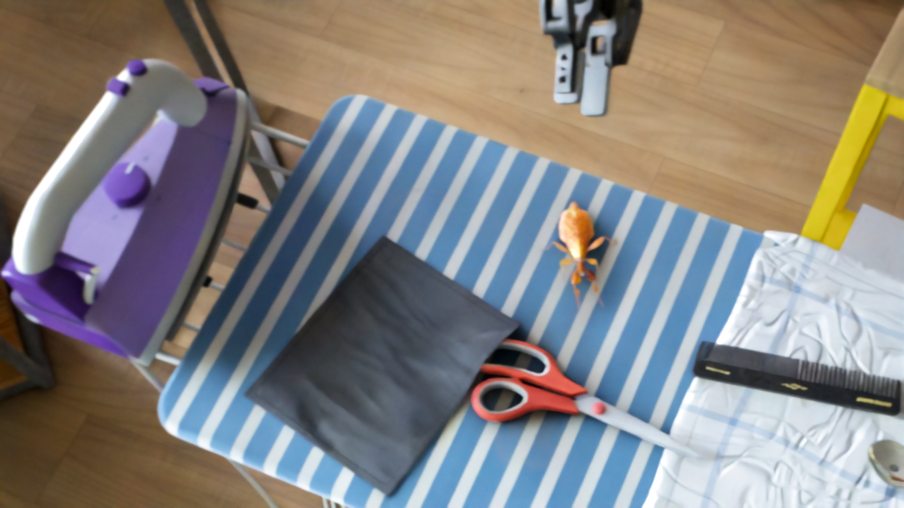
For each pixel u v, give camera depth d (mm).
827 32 2022
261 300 827
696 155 1929
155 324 801
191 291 838
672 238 843
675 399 796
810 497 768
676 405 794
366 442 784
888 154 1927
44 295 722
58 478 1725
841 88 1978
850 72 1990
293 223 851
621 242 842
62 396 1775
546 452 782
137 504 1709
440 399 795
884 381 795
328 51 2015
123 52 2018
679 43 2016
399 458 780
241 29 2035
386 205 856
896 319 816
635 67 1997
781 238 844
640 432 779
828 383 795
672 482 772
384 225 849
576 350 810
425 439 785
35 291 722
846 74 1988
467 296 824
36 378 1736
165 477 1725
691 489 771
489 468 778
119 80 732
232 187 871
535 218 851
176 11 1178
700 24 2031
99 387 1780
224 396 799
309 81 1992
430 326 816
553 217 851
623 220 849
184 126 811
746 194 1900
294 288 830
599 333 815
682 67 1997
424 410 793
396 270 832
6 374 1719
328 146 876
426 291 827
